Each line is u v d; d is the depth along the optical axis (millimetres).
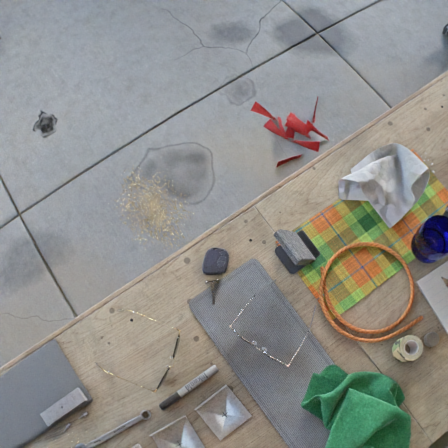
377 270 1036
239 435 938
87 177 2144
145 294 1044
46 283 1990
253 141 2167
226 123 2203
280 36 2362
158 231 2046
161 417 956
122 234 2048
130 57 2357
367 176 1067
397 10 2407
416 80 2249
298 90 2248
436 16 2390
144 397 971
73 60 2372
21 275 2006
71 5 2509
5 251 2045
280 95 2242
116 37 2407
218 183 2106
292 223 1083
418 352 926
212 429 941
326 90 2243
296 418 940
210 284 1037
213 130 2194
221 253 1054
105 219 2074
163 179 2124
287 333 999
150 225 2056
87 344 1012
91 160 2172
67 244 2044
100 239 2045
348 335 987
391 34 2350
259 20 2403
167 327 1018
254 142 2165
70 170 2160
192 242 1078
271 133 2176
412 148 1132
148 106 2252
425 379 954
